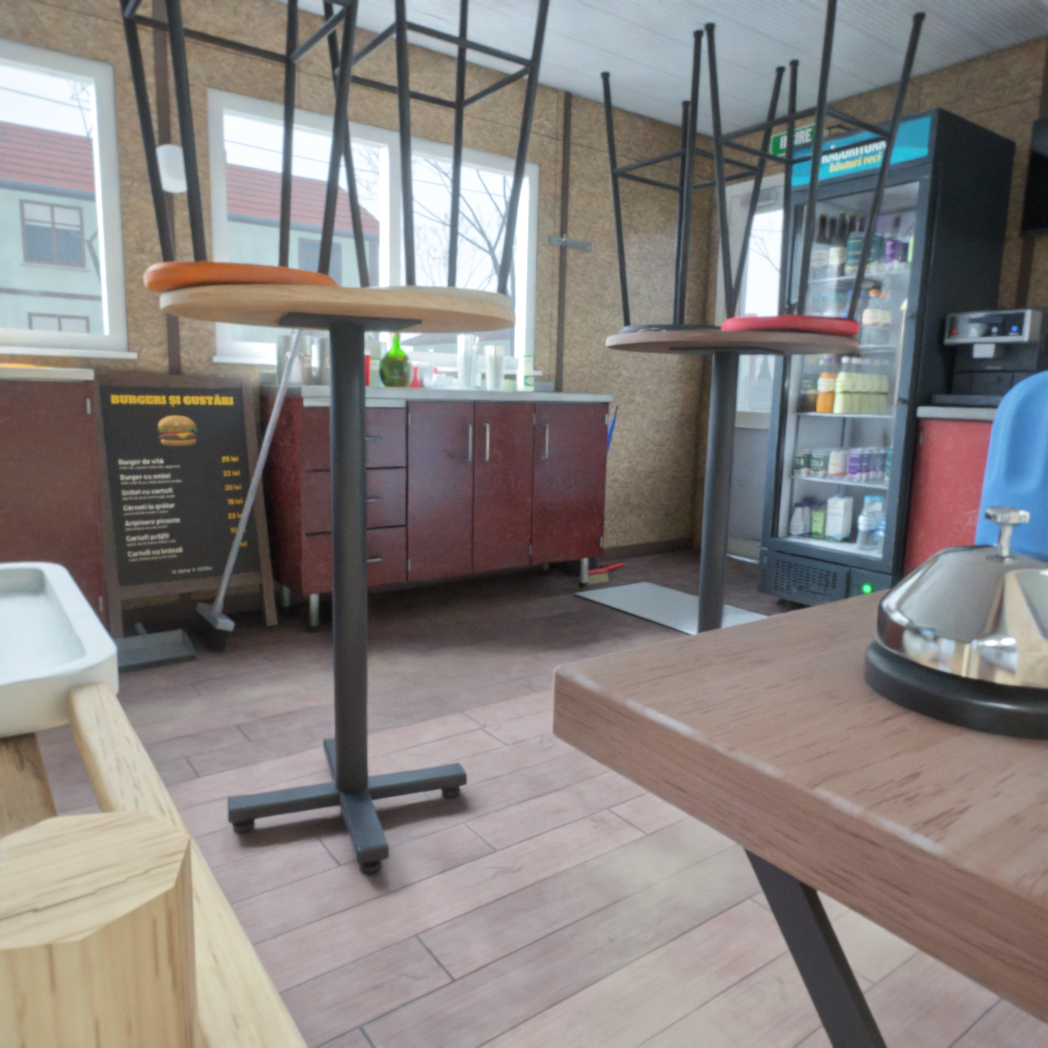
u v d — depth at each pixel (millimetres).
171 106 2761
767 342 1845
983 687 262
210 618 2698
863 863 208
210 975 172
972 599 268
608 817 1692
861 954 1293
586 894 1430
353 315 1417
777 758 236
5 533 2249
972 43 3121
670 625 3091
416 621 3087
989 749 246
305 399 2747
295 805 1616
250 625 2983
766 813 232
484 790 1793
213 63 2820
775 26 3017
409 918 1354
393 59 3205
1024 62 3108
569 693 304
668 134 4128
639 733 274
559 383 3932
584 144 3822
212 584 2846
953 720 264
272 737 2037
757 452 4286
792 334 1835
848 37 3094
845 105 3718
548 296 3825
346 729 1628
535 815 1693
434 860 1522
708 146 4310
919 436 2894
